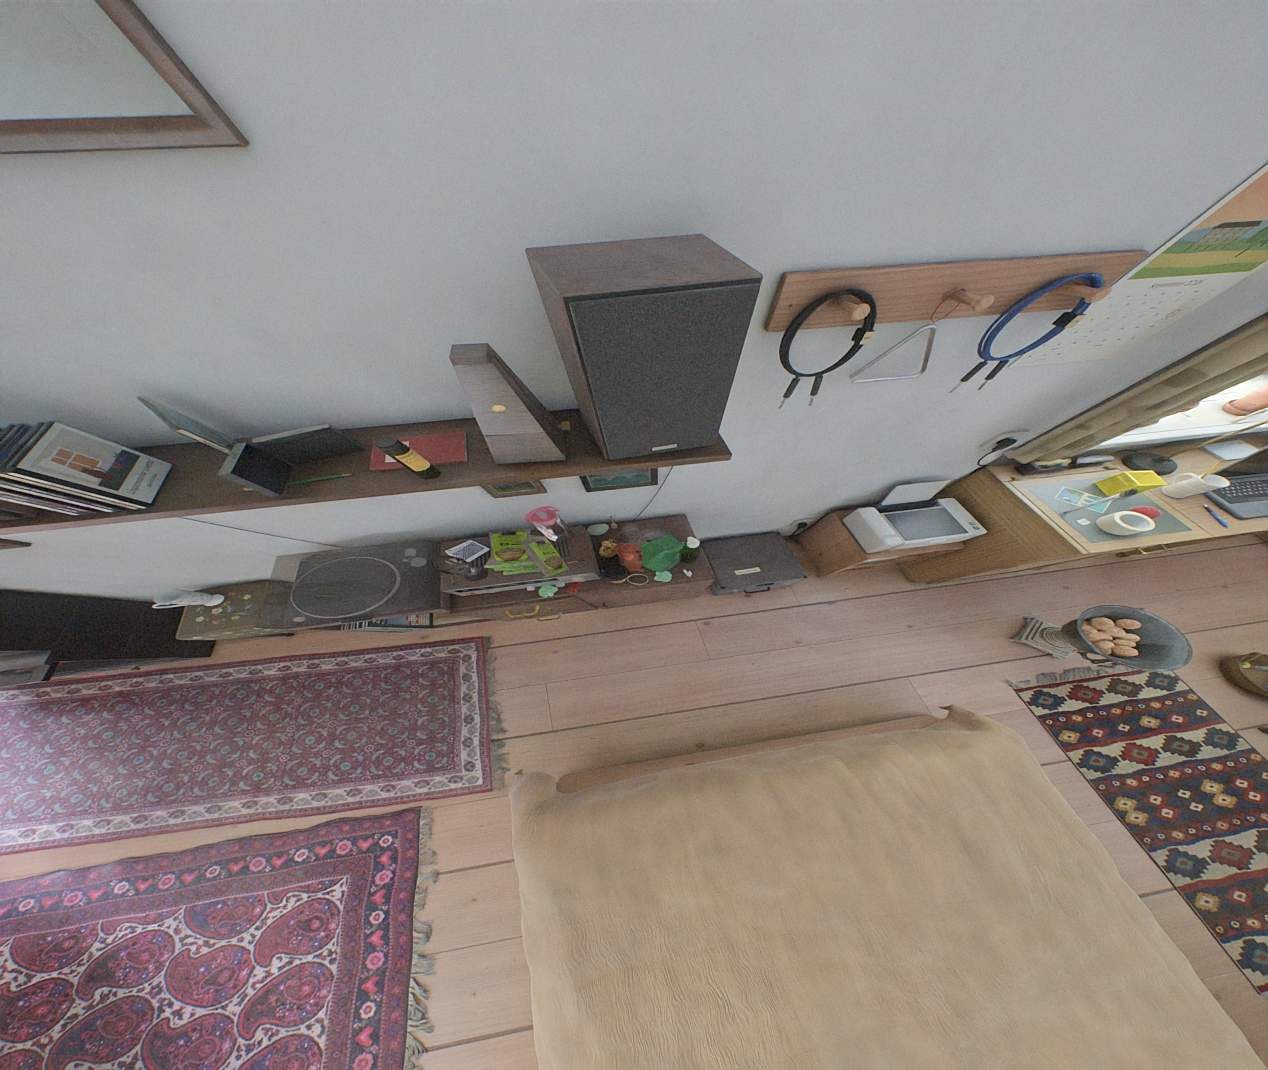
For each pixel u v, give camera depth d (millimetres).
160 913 1135
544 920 777
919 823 880
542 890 793
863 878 834
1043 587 1752
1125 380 821
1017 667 1548
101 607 1310
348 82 267
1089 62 309
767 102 307
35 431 456
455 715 1442
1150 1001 732
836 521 1465
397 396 572
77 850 1222
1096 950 767
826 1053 699
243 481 487
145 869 1189
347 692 1489
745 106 307
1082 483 1194
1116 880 836
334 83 266
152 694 1485
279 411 569
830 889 826
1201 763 1353
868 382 700
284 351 470
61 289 369
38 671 1163
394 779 1324
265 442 521
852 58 289
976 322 585
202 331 430
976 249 462
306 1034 1005
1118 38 298
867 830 875
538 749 1383
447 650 1582
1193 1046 703
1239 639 1613
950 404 820
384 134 295
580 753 1376
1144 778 1328
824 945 780
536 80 278
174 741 1393
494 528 1187
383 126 290
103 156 286
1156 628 1340
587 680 1520
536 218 365
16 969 1071
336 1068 972
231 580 1339
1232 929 1116
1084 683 1508
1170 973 754
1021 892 805
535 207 356
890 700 1477
